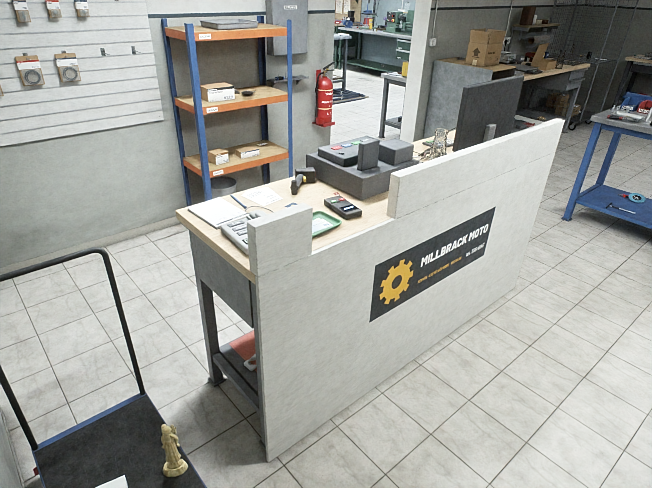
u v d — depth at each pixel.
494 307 2.840
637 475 1.891
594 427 2.091
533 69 5.047
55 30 2.597
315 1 3.656
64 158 2.915
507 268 2.801
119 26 2.801
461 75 4.696
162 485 1.633
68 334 2.520
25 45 2.535
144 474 1.666
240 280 1.592
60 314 2.663
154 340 2.499
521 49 5.996
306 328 1.683
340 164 1.964
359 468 1.882
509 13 5.473
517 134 2.197
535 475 1.878
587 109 7.054
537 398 2.227
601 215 4.021
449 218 2.058
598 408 2.185
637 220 3.510
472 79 4.617
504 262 2.726
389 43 9.539
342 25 9.649
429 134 5.238
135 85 3.002
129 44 2.879
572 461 1.938
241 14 3.296
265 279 1.434
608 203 3.766
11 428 1.998
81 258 3.183
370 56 10.043
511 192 2.384
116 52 2.849
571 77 5.645
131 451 1.745
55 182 2.938
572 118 6.261
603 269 3.257
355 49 10.211
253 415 2.093
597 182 4.129
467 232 2.235
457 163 1.909
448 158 1.872
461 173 1.965
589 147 3.589
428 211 1.913
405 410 2.142
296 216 1.410
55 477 1.647
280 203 1.869
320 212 1.780
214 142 3.576
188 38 2.734
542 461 1.934
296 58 3.758
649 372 2.399
